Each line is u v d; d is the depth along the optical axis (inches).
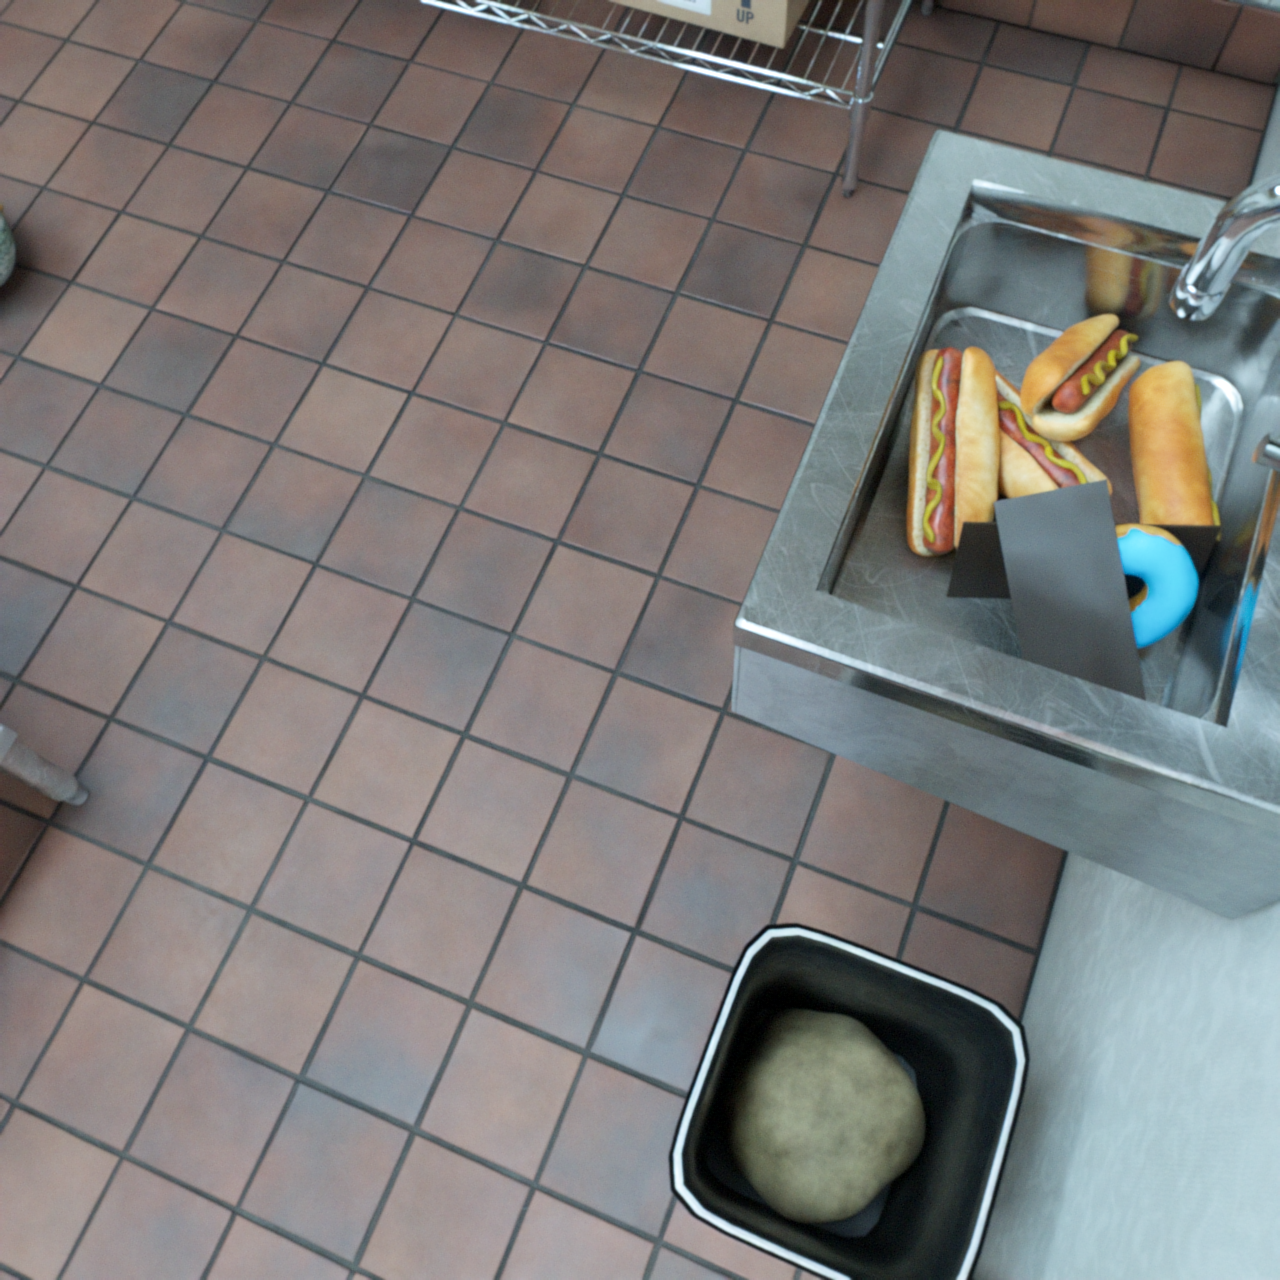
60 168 81.64
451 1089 57.04
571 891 60.44
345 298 75.86
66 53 85.75
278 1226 55.23
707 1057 41.32
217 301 76.29
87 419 73.24
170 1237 55.14
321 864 61.64
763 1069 49.54
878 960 42.29
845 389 31.20
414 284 76.00
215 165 80.85
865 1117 48.31
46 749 64.90
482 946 59.59
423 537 68.83
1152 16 77.65
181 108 83.05
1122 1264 33.62
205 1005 59.17
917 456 33.86
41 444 72.69
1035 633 31.94
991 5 81.27
